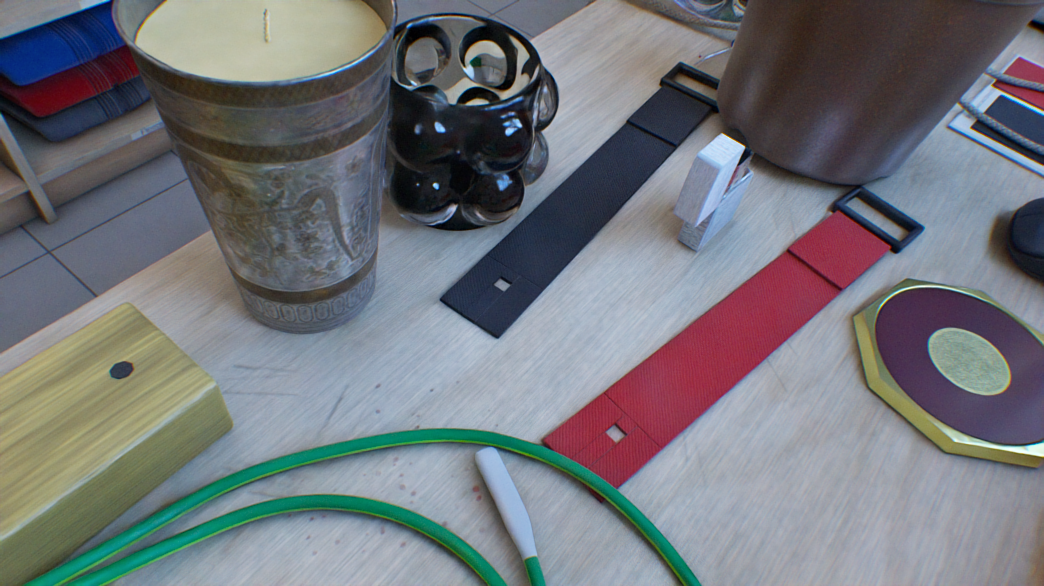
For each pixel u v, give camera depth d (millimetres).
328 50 243
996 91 512
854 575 283
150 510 268
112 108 1327
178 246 1314
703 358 337
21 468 236
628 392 321
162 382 261
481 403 312
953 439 318
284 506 268
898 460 318
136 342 270
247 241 270
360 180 263
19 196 1271
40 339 307
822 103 383
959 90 377
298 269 283
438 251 363
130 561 242
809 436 320
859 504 302
